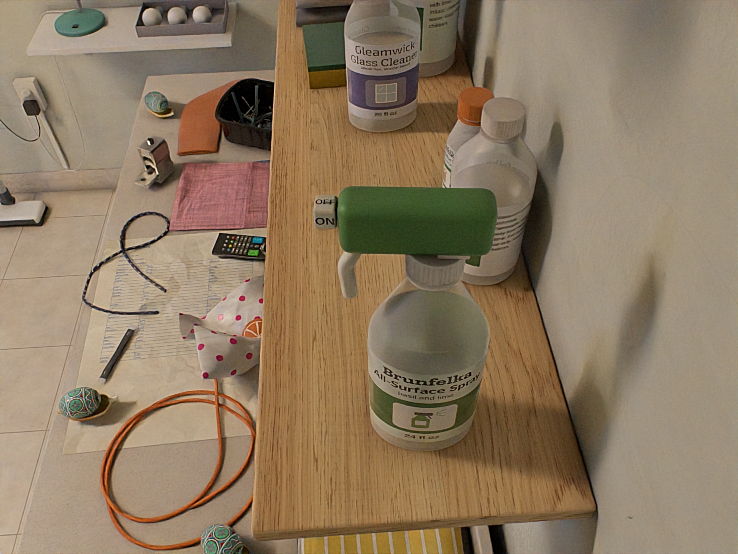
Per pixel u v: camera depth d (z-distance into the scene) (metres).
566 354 0.529
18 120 2.402
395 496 0.484
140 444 0.948
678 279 0.342
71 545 0.858
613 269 0.425
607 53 0.415
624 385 0.419
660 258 0.360
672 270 0.348
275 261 0.636
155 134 1.417
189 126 1.419
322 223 0.352
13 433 1.956
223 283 1.142
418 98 0.807
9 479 1.863
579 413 0.506
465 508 0.478
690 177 0.324
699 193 0.317
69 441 0.952
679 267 0.340
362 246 0.357
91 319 1.095
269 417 0.527
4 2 2.074
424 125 0.772
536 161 0.581
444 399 0.445
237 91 1.414
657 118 0.354
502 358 0.561
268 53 2.265
